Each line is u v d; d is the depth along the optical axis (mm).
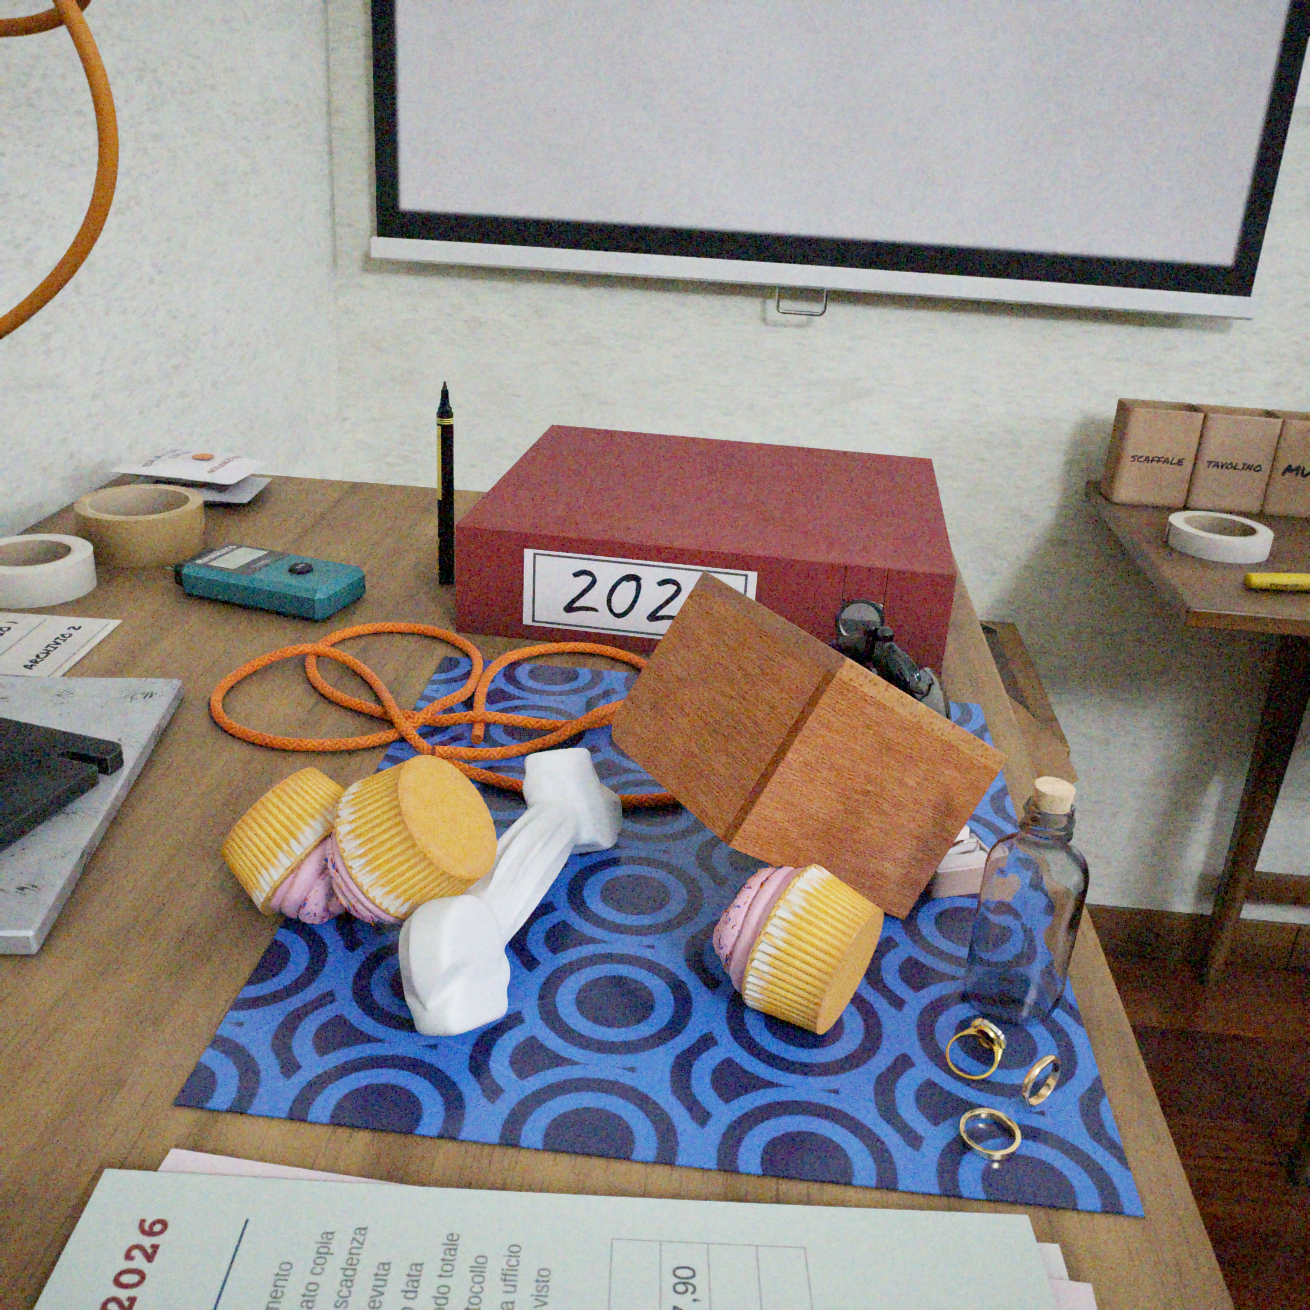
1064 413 1675
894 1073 478
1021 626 1798
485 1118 446
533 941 541
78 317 1062
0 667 755
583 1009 503
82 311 1068
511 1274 375
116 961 516
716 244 1591
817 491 930
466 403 1751
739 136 1539
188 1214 388
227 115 1313
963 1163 438
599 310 1683
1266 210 1511
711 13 1488
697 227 1585
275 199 1462
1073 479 1708
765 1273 380
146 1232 381
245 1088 453
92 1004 491
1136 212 1527
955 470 1720
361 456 1796
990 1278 382
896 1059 485
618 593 817
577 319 1690
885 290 1587
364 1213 392
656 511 865
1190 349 1627
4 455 974
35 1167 416
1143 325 1621
